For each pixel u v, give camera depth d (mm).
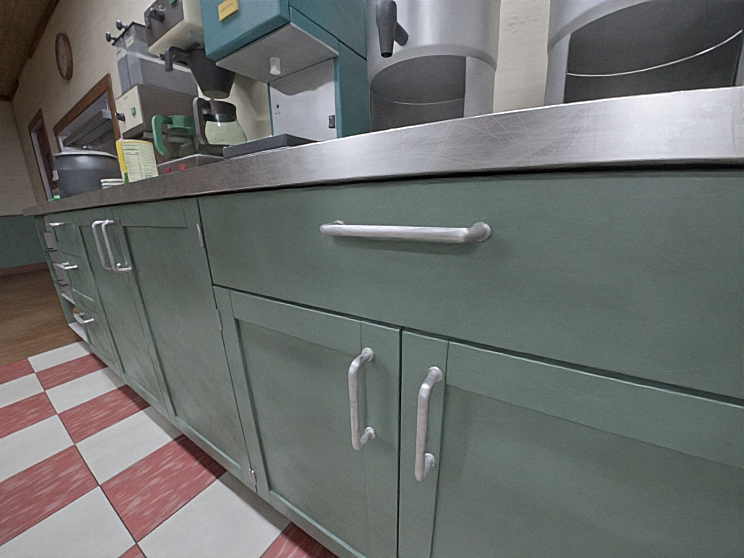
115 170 1595
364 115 718
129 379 1102
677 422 208
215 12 544
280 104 724
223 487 851
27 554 636
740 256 168
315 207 345
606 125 173
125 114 1035
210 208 466
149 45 723
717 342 184
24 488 810
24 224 4154
